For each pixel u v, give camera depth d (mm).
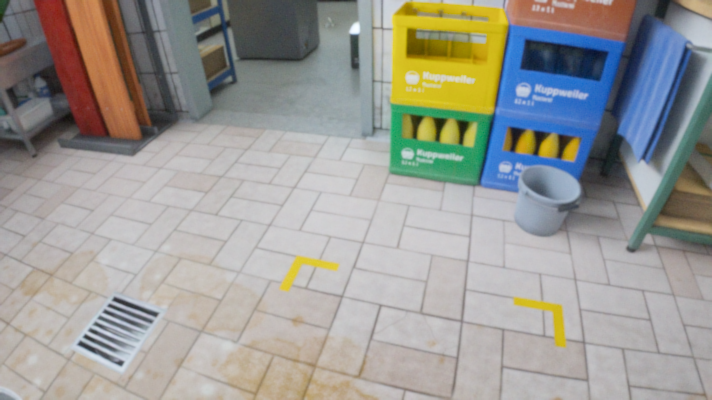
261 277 1262
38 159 2010
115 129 2036
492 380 947
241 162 1814
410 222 1436
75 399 917
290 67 2832
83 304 1180
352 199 1557
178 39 1885
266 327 1110
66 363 1006
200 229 1456
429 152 1545
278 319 1130
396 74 1370
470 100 1350
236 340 1077
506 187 1535
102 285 1246
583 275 1192
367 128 1912
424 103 1409
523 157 1428
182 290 1225
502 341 1036
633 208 1437
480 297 1157
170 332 1099
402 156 1596
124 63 1872
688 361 906
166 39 1905
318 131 2012
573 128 1285
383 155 1803
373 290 1200
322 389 957
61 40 1746
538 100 1268
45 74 2345
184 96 2113
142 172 1800
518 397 903
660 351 946
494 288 1180
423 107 1422
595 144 1601
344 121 2088
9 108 1802
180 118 2237
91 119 2048
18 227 1517
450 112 1402
